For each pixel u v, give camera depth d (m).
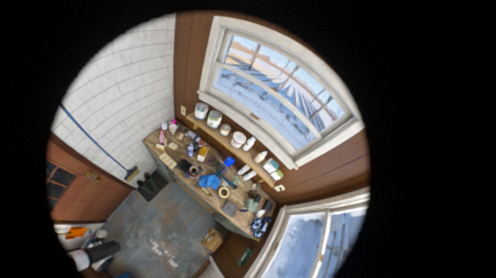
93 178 0.728
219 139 0.807
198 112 0.778
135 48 0.313
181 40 0.415
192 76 0.669
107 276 0.798
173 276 1.211
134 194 1.608
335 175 0.430
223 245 1.481
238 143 0.755
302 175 0.668
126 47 0.266
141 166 1.422
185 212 1.708
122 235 1.279
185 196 1.814
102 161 0.747
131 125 0.825
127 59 0.343
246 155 0.806
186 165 1.069
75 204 0.583
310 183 0.645
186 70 0.643
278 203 1.133
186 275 1.265
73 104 0.251
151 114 0.945
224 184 1.083
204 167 1.108
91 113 0.408
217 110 0.817
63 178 0.988
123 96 0.549
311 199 0.684
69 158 0.398
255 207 1.026
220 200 1.009
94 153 0.617
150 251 1.310
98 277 0.637
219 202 0.999
